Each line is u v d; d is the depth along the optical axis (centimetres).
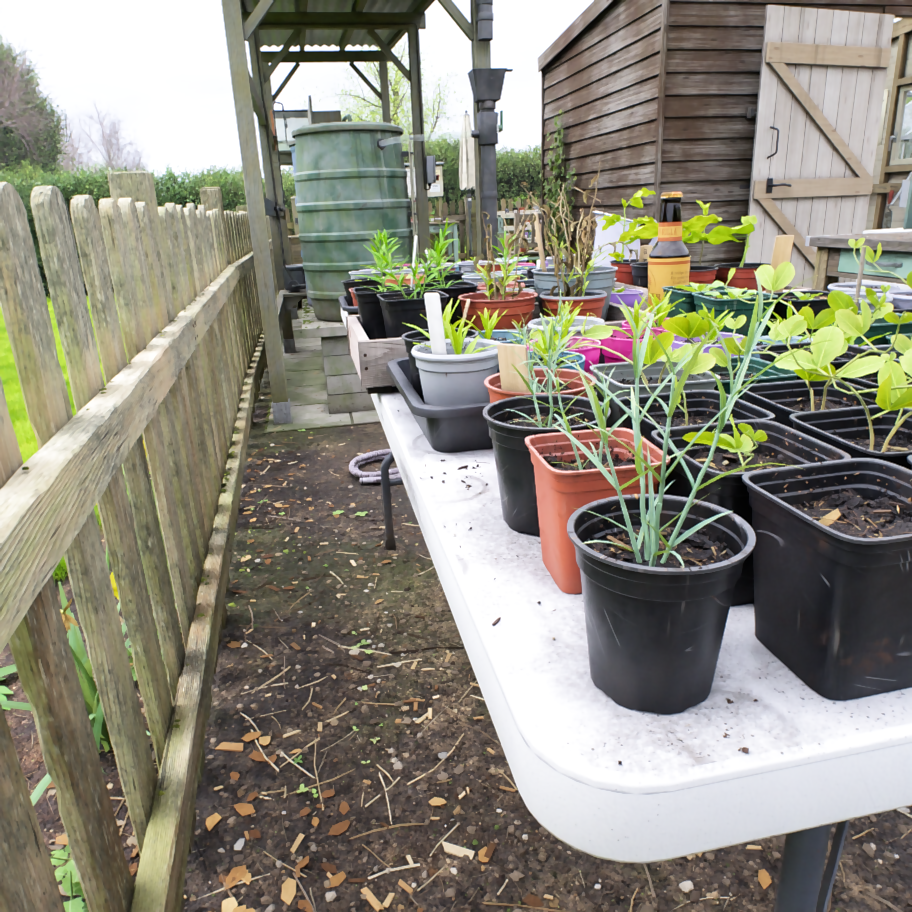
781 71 386.9
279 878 108.9
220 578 151.0
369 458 289.4
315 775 128.9
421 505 59.7
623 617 30.5
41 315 72.2
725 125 410.5
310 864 111.0
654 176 412.3
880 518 34.4
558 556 41.9
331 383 356.1
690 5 386.2
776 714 31.8
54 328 693.1
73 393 85.5
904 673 32.5
